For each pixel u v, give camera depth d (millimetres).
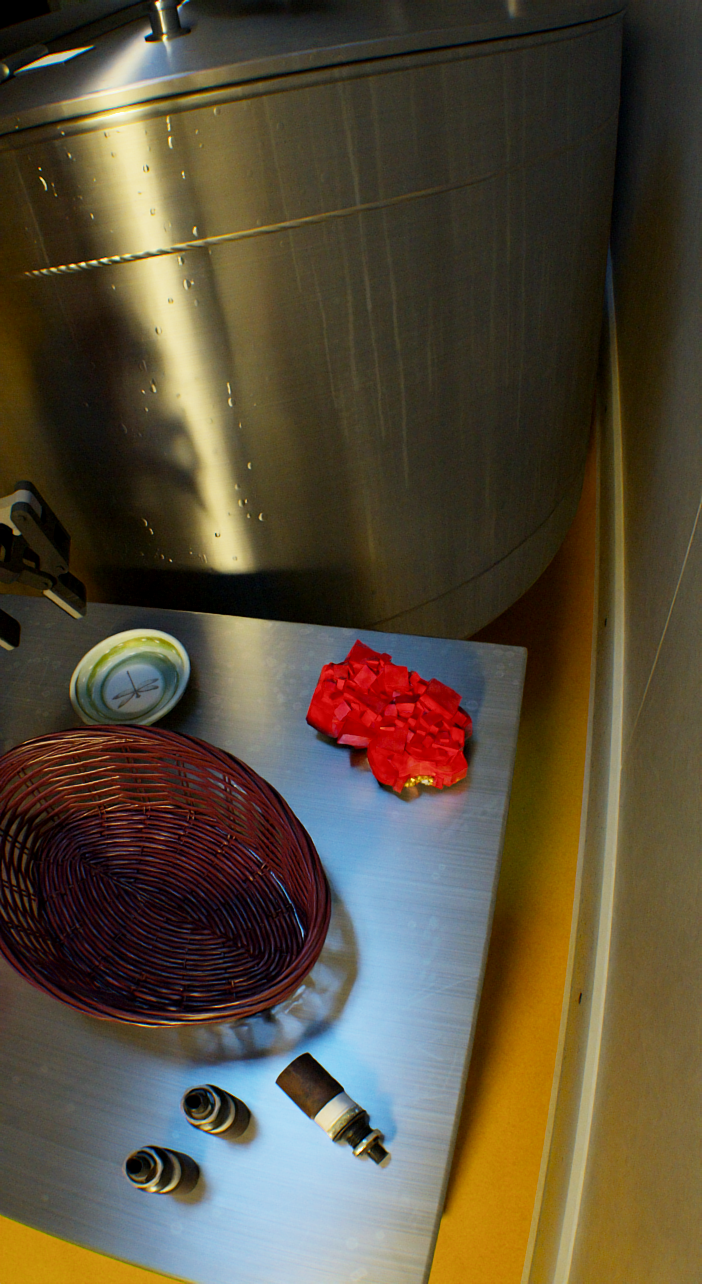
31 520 427
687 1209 377
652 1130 501
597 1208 616
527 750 1240
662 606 823
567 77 557
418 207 559
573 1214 699
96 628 664
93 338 584
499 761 549
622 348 1486
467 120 524
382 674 546
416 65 470
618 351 1574
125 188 489
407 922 486
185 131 464
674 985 534
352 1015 453
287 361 622
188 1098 366
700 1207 357
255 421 660
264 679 613
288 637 636
